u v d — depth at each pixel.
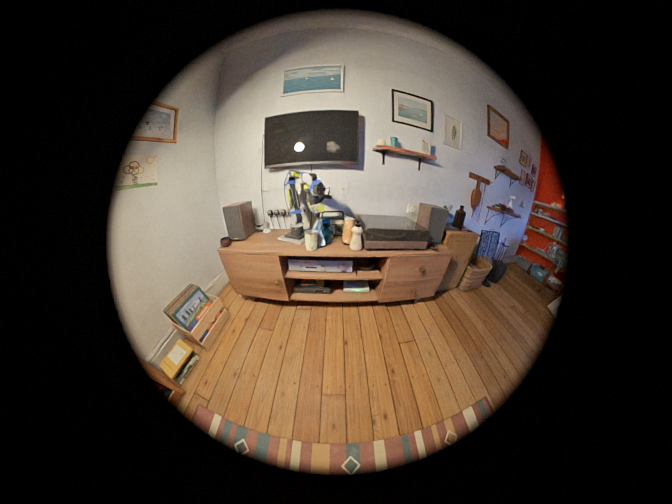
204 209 0.887
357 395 0.459
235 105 0.690
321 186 0.662
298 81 0.650
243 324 0.812
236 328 0.765
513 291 0.871
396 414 0.335
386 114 0.794
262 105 0.731
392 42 0.424
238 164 0.941
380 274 0.898
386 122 0.825
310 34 0.401
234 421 0.229
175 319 0.438
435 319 0.867
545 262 0.798
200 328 0.527
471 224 1.170
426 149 0.823
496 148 0.760
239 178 0.995
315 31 0.383
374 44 0.458
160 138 0.310
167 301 0.479
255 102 0.709
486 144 0.770
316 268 0.899
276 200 1.097
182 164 0.564
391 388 0.474
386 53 0.501
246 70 0.530
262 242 0.874
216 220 1.059
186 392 0.234
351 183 1.048
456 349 0.588
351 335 0.828
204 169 0.800
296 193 0.866
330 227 0.958
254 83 0.616
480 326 0.677
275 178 1.018
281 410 0.354
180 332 0.490
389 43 0.435
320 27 0.356
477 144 0.794
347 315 0.992
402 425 0.275
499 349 0.436
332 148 0.852
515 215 0.831
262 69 0.555
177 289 0.586
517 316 0.582
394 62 0.543
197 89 0.385
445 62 0.438
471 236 0.854
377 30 0.359
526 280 0.945
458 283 1.151
